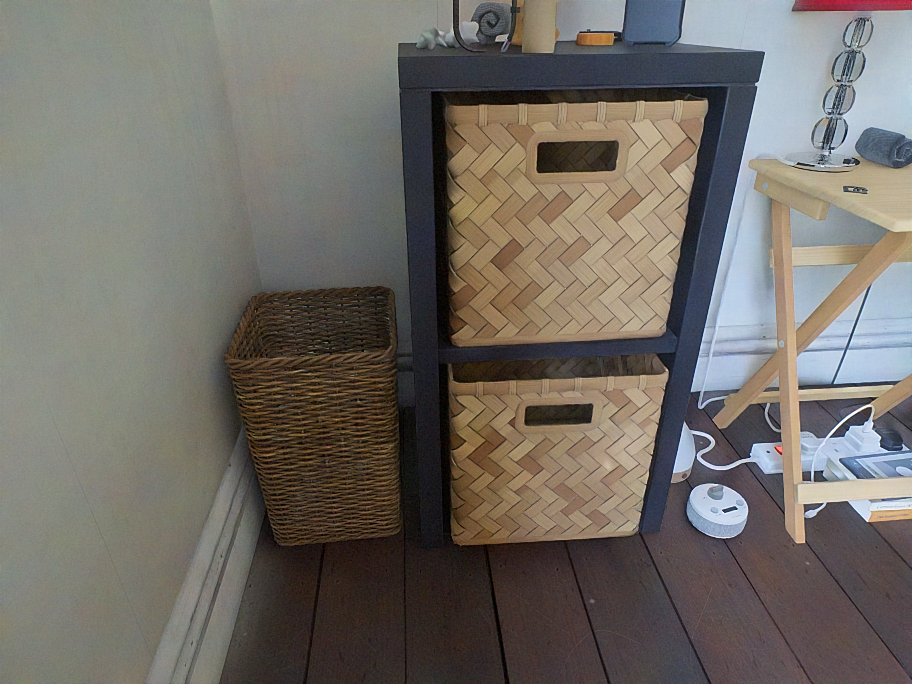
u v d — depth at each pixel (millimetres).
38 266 506
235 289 1065
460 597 950
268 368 856
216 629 826
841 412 1379
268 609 933
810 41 1108
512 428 879
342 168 1149
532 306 823
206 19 976
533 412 1278
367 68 1069
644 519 1033
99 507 583
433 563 1009
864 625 900
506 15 854
